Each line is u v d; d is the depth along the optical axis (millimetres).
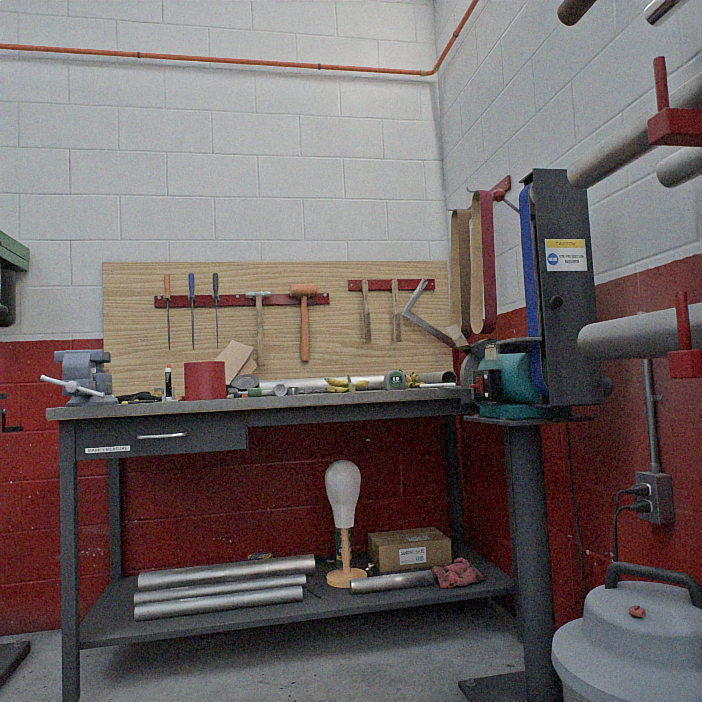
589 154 1032
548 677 1456
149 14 2448
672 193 1256
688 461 1237
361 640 1966
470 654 1828
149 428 1698
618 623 925
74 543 1635
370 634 2010
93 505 2248
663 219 1285
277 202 2491
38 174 2308
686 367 757
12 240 2095
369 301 2513
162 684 1734
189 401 1679
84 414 1620
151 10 2452
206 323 2368
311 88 2564
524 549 1494
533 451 1498
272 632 2066
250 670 1794
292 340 2433
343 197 2552
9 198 2279
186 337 2348
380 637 1982
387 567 2139
